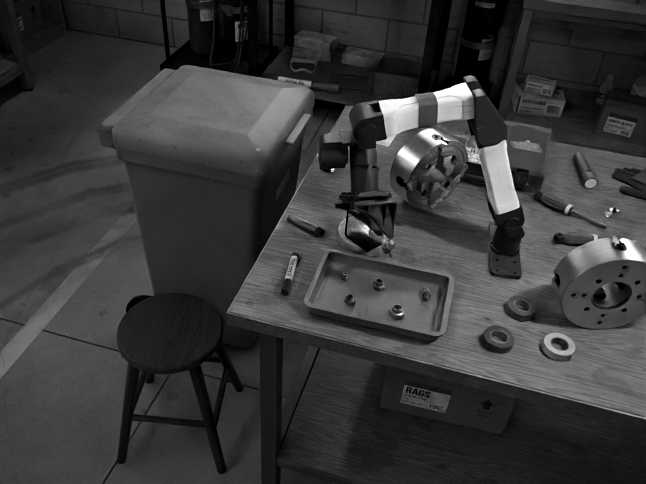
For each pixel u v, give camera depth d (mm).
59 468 1979
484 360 1333
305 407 1936
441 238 1634
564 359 1336
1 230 2831
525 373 1311
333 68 3818
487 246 1617
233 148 1778
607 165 1931
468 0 3626
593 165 1928
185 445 2057
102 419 2118
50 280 2604
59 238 2805
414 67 3654
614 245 1323
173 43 4353
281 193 2094
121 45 4358
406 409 1920
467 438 1876
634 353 1364
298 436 1859
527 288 1505
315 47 3839
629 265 1298
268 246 1583
